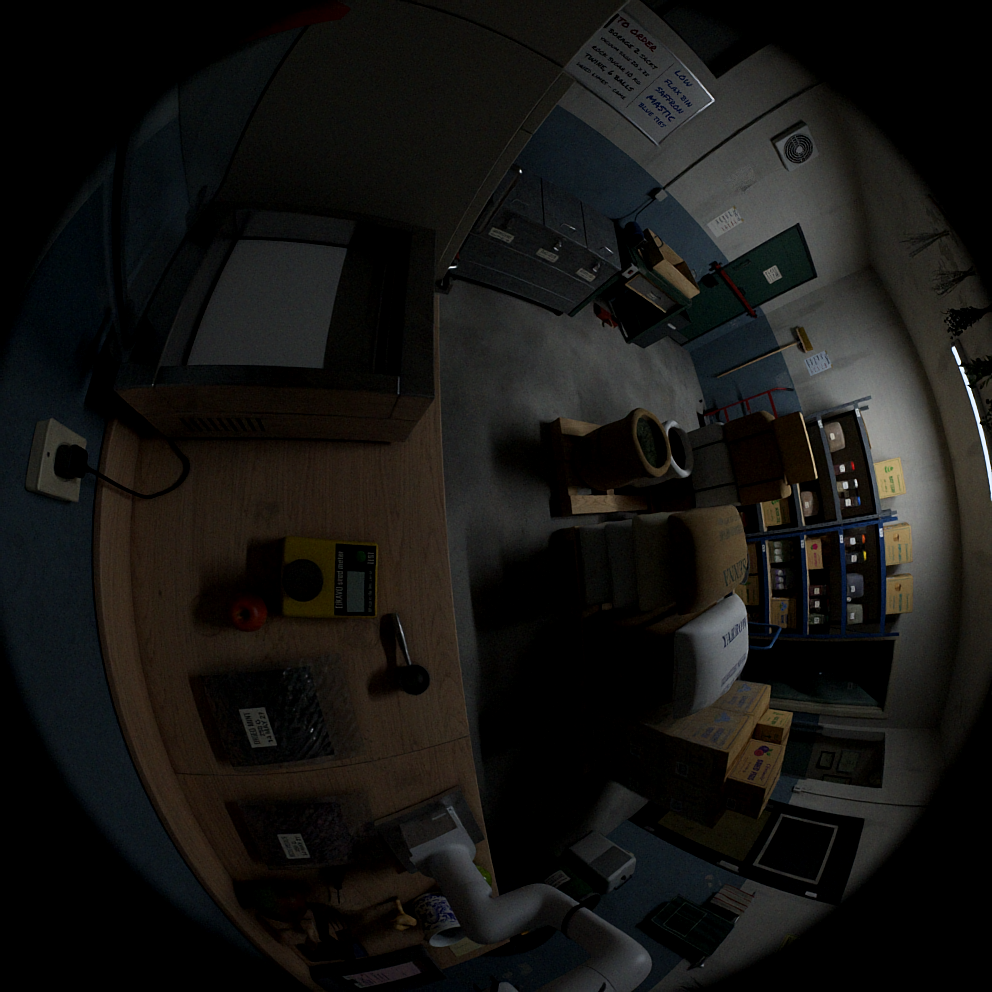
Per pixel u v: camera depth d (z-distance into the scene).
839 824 0.665
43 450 0.096
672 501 2.114
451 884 0.272
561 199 1.437
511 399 1.852
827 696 2.016
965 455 0.718
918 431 1.288
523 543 1.714
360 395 0.362
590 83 0.745
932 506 1.182
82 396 0.164
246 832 0.249
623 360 2.626
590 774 1.661
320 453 0.490
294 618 0.421
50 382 0.100
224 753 0.291
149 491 0.315
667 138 1.024
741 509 3.185
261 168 0.268
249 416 0.348
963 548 0.815
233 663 0.349
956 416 0.759
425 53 0.158
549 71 0.202
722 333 3.170
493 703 1.444
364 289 0.435
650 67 0.567
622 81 0.698
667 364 3.151
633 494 2.210
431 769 0.469
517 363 1.935
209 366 0.253
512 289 1.922
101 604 0.192
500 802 1.320
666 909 0.726
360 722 0.433
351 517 0.501
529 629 1.635
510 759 1.416
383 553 0.519
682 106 0.763
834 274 1.685
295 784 0.339
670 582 1.307
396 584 0.521
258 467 0.429
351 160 0.324
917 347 1.112
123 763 0.129
